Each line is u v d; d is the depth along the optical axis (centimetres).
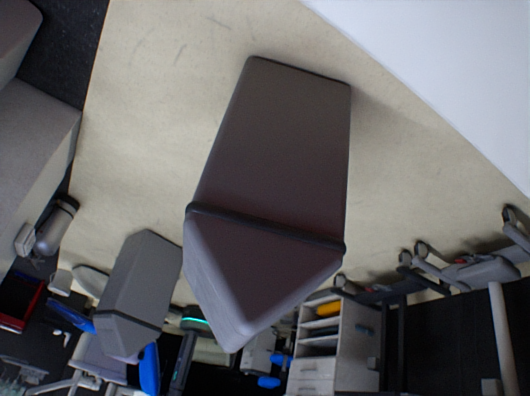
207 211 74.3
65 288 369.5
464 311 199.1
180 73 121.2
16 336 430.1
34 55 124.0
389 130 125.2
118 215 227.1
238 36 105.2
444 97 9.7
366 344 230.4
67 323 437.0
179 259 244.7
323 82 109.0
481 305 191.3
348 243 200.0
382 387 186.7
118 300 203.4
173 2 98.7
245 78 101.8
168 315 453.5
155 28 107.2
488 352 174.8
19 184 120.6
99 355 371.5
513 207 145.8
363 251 204.7
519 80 8.7
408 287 198.4
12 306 442.0
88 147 169.0
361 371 218.4
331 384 203.8
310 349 260.7
